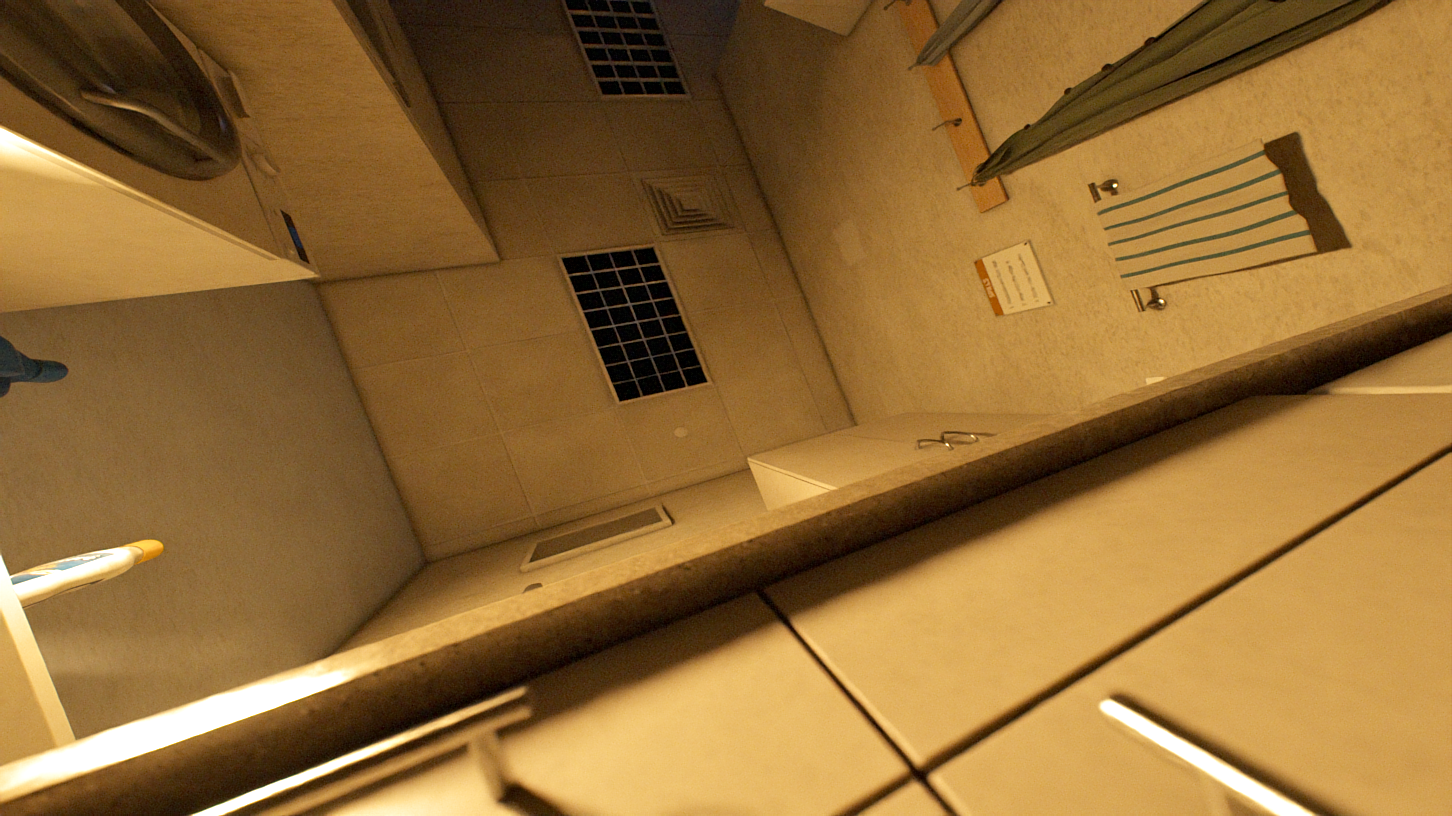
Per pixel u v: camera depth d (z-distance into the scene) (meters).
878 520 0.307
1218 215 0.963
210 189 0.707
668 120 2.674
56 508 0.819
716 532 0.304
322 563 1.413
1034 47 1.218
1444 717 0.119
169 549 0.982
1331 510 0.223
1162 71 0.896
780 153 2.473
